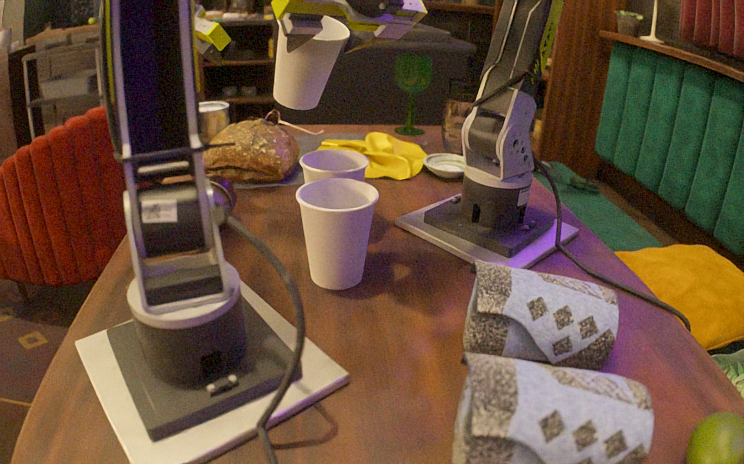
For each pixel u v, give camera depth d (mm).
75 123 1221
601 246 663
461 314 513
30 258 1320
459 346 466
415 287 556
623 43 1644
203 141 905
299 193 522
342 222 495
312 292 539
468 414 312
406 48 1576
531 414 301
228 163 788
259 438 356
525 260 598
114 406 354
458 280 573
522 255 609
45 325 1512
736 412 364
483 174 627
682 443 343
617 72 1684
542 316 413
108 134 1312
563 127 1922
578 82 1834
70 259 1359
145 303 333
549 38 554
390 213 730
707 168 1248
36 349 1394
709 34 1172
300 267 584
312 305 517
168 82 360
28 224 1276
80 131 1233
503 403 307
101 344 419
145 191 346
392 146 977
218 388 359
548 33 548
